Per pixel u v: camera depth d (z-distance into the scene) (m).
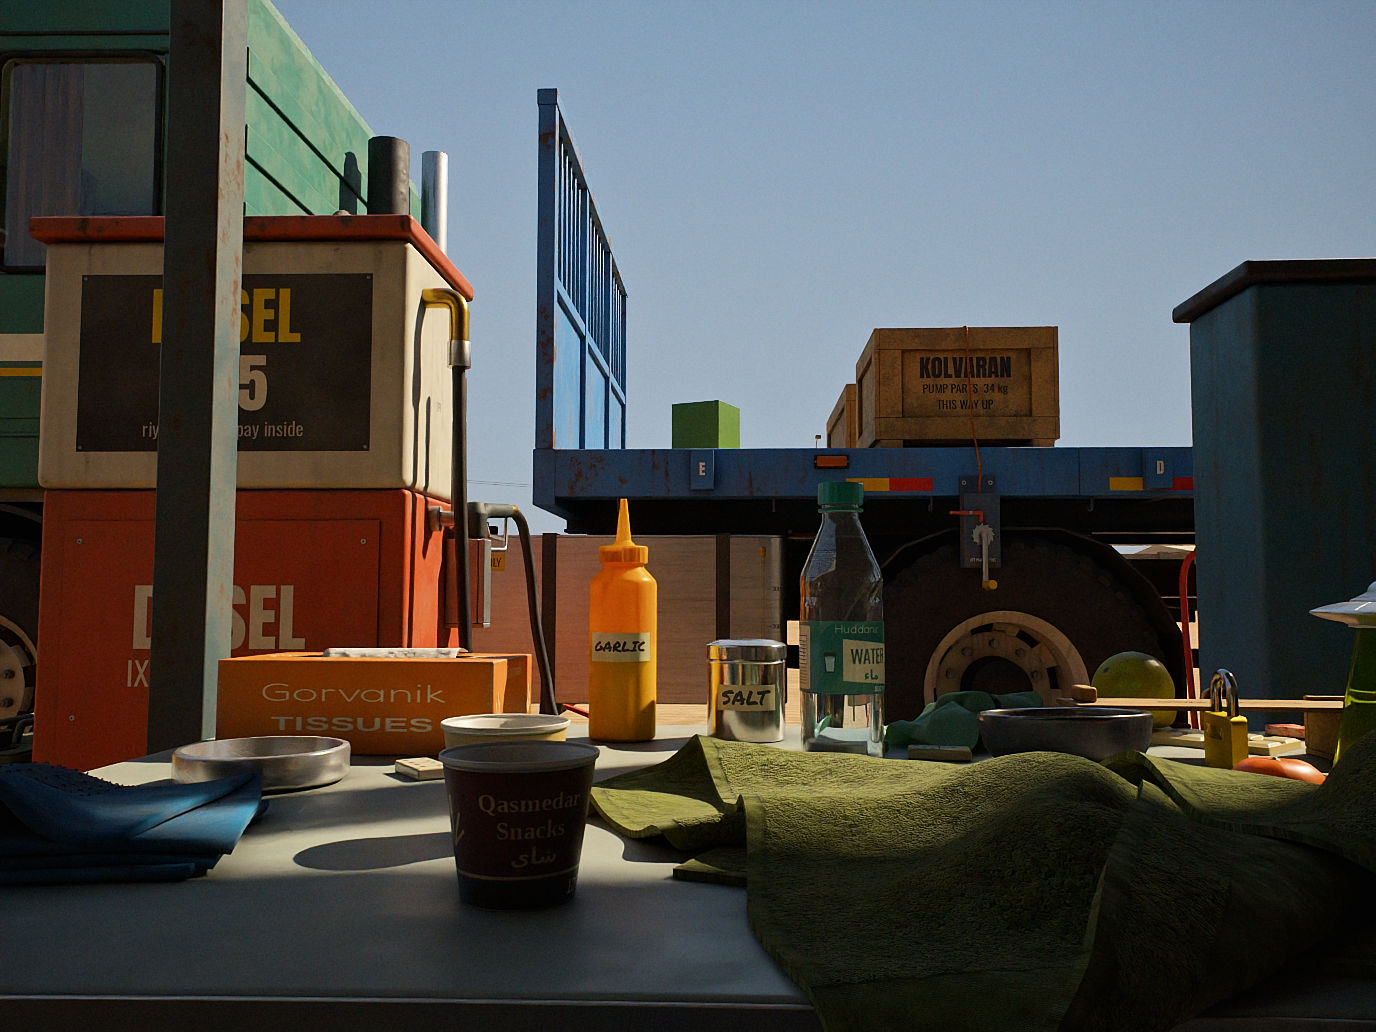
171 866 0.479
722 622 3.777
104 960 0.375
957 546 3.744
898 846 0.491
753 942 0.392
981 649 3.914
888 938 0.383
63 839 0.477
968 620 3.728
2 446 3.908
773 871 0.461
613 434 5.849
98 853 0.482
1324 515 1.916
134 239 2.071
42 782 0.548
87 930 0.408
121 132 5.369
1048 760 0.514
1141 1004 0.306
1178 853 0.376
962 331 3.894
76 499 2.049
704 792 0.668
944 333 3.896
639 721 0.927
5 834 0.493
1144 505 4.420
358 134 5.322
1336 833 0.395
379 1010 0.342
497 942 0.392
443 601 2.269
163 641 1.525
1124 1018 0.301
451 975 0.358
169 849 0.485
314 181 4.768
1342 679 1.896
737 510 4.492
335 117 5.020
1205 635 2.138
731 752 0.673
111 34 3.991
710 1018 0.337
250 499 2.034
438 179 6.086
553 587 3.811
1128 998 0.304
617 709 0.923
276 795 0.682
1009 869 0.403
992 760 0.535
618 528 0.960
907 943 0.378
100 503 2.046
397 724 0.850
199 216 1.563
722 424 4.061
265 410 2.033
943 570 3.724
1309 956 0.369
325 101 4.901
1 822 0.529
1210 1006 0.335
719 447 4.031
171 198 1.567
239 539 2.026
